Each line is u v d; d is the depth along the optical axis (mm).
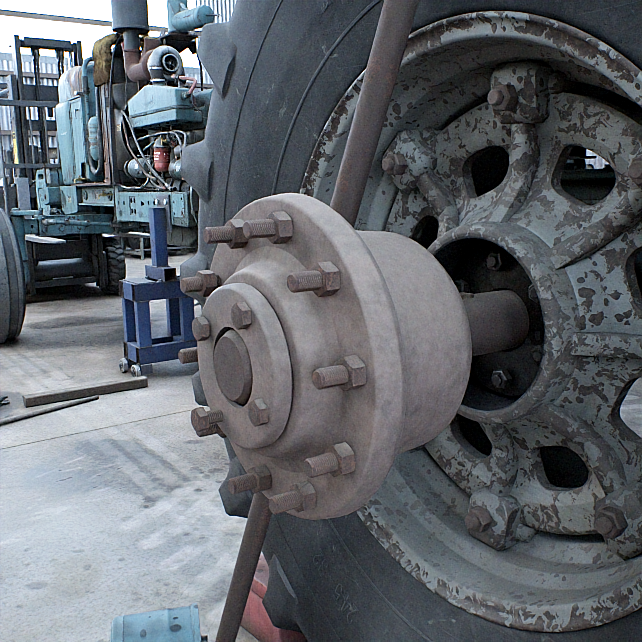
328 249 787
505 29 932
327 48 1204
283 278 839
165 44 4386
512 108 1049
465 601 1121
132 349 4290
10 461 3000
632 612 883
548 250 1013
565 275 1005
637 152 910
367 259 776
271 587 1555
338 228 795
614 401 1026
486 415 1099
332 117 1235
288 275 842
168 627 1615
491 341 1068
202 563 2163
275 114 1342
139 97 4397
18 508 2558
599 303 999
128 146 4606
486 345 1066
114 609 1937
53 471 2886
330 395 807
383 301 760
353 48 1161
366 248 788
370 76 954
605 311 999
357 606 1293
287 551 1480
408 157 1249
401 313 829
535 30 895
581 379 1024
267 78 1337
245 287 848
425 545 1238
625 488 995
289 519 1466
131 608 1940
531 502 1170
